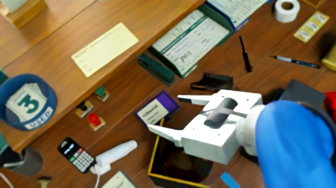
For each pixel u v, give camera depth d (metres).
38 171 0.887
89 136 0.920
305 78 0.926
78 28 0.755
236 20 1.020
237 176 0.827
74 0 0.795
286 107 0.388
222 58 0.985
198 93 0.942
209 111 0.512
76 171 0.879
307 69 0.938
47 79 0.702
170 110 0.911
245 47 0.993
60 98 0.677
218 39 0.999
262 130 0.394
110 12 0.766
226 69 0.967
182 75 0.944
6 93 0.674
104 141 0.908
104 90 0.960
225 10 1.042
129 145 0.863
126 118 0.932
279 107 0.391
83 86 0.684
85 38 0.740
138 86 0.974
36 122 0.631
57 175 0.880
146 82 0.977
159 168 0.831
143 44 0.717
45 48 0.740
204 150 0.480
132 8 0.764
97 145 0.905
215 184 0.825
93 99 0.971
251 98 0.528
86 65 0.705
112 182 0.839
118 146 0.851
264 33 1.008
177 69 0.935
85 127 0.934
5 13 0.757
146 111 0.918
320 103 0.769
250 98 0.529
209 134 0.479
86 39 0.738
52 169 0.889
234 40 1.008
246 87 0.934
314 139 0.362
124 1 0.776
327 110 0.878
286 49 0.974
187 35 1.016
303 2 1.038
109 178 0.861
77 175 0.874
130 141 0.875
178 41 1.010
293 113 0.381
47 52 0.734
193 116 0.912
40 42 0.749
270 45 0.986
